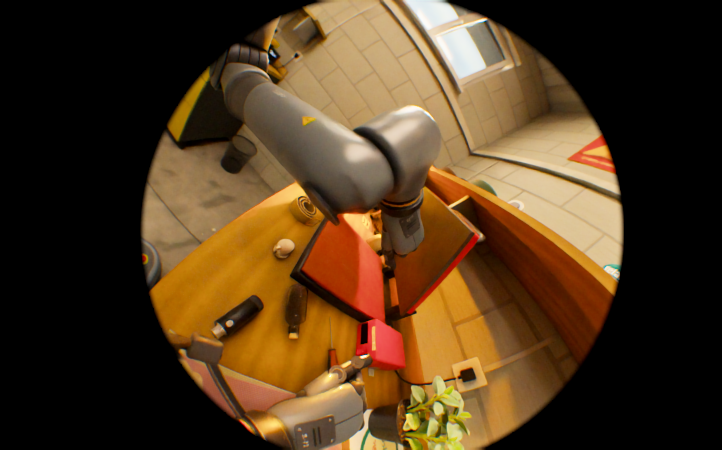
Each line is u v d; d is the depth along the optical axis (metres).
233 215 0.977
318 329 0.290
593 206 0.360
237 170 1.152
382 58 0.922
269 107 0.103
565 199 0.475
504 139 1.216
